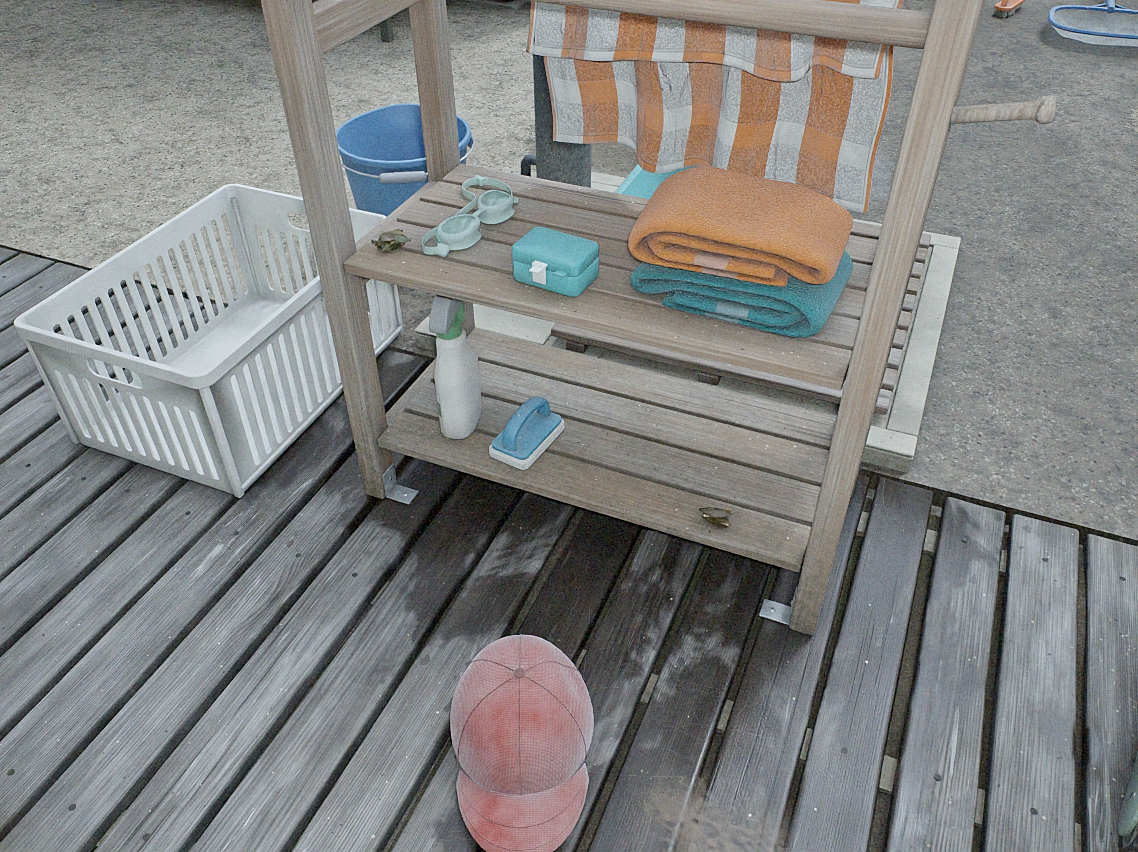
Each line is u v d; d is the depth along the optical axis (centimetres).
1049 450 152.6
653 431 136.9
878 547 135.7
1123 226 208.9
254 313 181.8
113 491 145.3
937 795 107.2
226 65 288.3
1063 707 115.8
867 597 128.8
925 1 333.6
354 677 119.3
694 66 117.8
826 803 106.4
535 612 127.0
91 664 121.1
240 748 111.9
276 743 112.3
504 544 136.5
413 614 126.9
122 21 319.9
